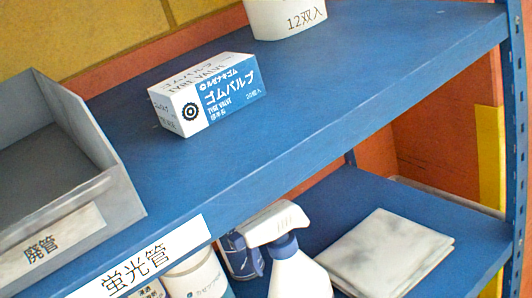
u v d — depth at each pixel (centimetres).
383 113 41.6
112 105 61.8
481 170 93.0
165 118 46.2
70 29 64.8
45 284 28.8
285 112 42.6
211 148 40.3
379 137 109.7
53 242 29.5
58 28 63.7
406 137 108.7
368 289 67.1
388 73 44.0
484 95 84.0
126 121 53.8
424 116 100.4
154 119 51.4
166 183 37.0
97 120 57.8
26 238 28.3
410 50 48.0
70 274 29.2
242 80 46.0
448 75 46.4
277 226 51.5
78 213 30.1
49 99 55.1
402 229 76.6
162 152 42.6
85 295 28.8
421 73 43.6
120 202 31.8
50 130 59.4
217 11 78.8
